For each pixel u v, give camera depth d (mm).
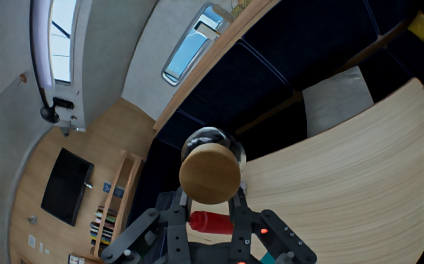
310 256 53
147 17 783
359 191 167
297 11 391
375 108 179
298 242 67
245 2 488
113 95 1209
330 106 464
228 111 975
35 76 468
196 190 118
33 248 352
